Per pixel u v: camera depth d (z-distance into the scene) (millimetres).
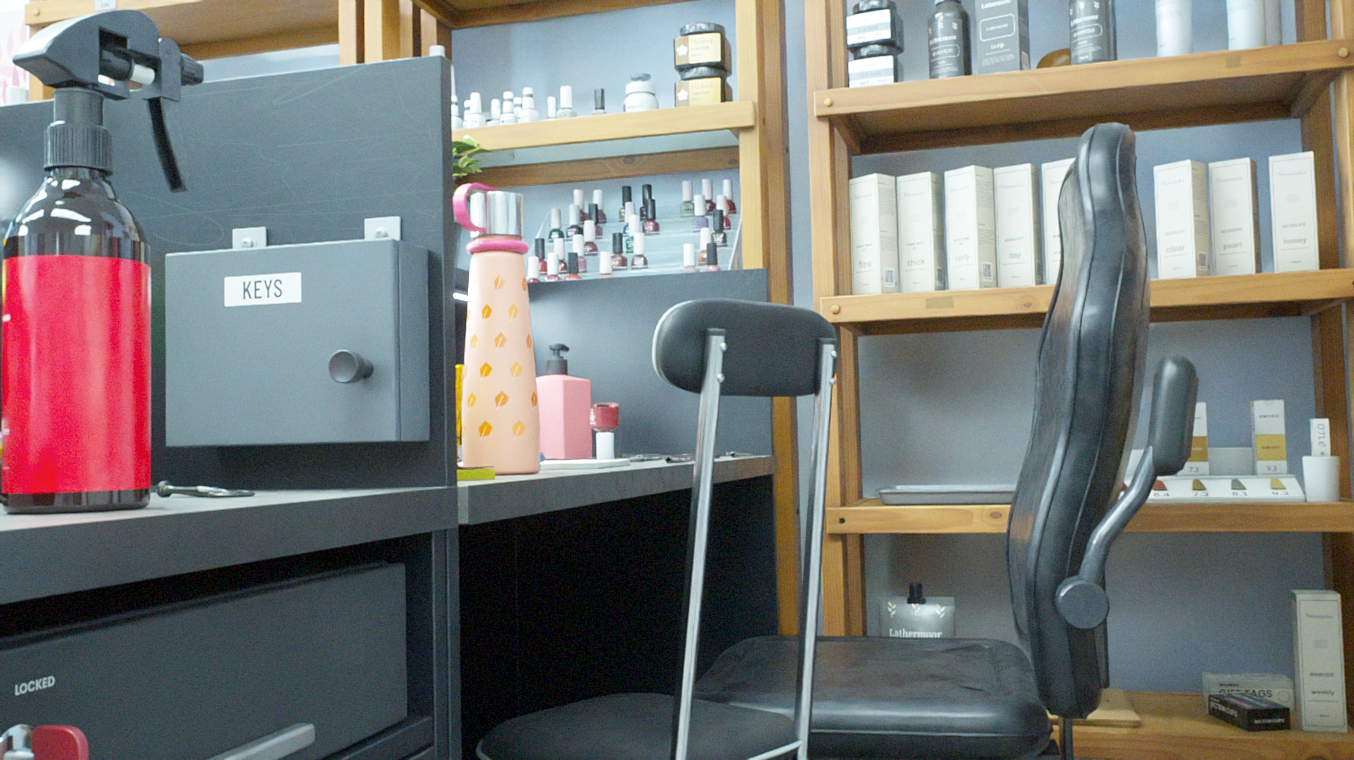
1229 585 2245
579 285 2112
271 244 912
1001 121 2290
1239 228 1962
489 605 2130
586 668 2078
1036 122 2298
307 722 701
